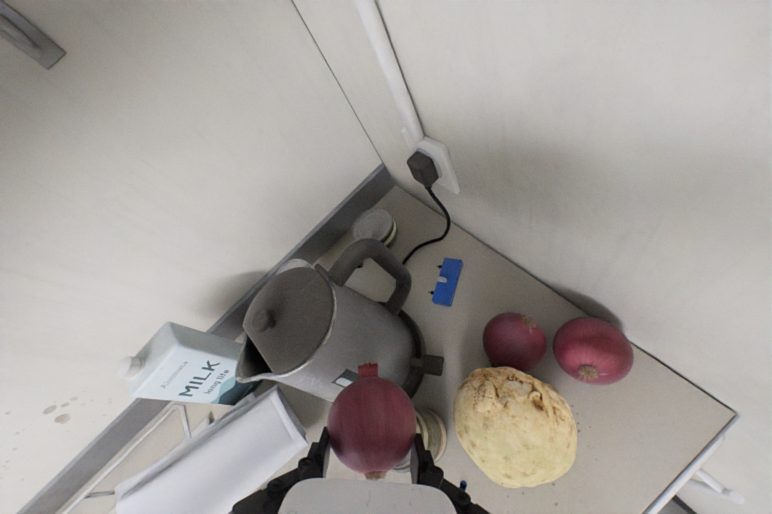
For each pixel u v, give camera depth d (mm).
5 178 327
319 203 580
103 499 582
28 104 308
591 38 154
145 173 396
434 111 319
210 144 420
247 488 393
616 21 140
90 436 578
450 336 452
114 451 615
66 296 424
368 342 338
